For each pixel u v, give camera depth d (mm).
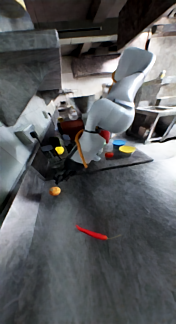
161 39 1371
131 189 416
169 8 1008
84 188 445
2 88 303
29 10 1739
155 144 2118
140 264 237
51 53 233
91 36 2082
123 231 295
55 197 420
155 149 1956
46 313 195
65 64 4028
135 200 373
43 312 196
